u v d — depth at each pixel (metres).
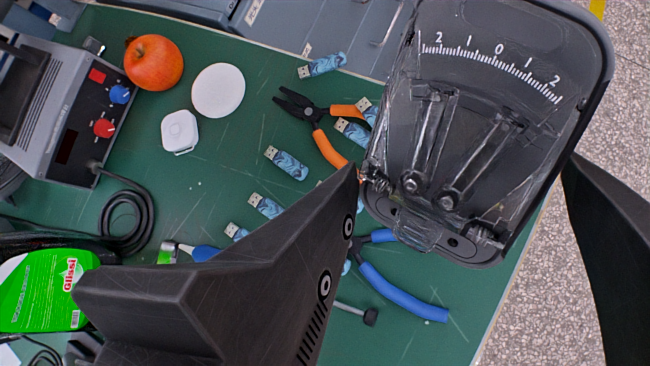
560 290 0.959
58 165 0.393
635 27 1.001
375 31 0.891
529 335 0.961
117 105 0.440
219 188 0.412
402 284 0.343
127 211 0.441
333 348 0.350
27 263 0.308
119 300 0.061
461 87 0.096
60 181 0.402
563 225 0.984
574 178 0.102
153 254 0.421
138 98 0.466
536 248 0.993
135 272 0.064
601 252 0.089
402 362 0.332
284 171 0.395
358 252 0.349
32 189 0.504
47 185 0.493
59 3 0.517
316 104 0.398
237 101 0.416
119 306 0.063
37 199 0.496
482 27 0.087
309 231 0.096
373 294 0.348
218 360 0.067
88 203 0.461
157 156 0.442
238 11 0.505
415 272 0.342
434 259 0.339
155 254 0.420
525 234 0.323
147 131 0.453
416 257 0.344
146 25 0.487
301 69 0.402
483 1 0.085
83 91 0.391
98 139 0.433
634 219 0.074
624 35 1.008
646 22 0.993
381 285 0.336
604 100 1.004
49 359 0.438
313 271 0.099
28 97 0.386
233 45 0.440
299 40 0.639
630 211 0.077
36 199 0.497
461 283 0.330
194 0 0.511
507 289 0.321
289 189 0.390
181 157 0.433
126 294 0.060
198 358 0.068
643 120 0.961
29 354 0.457
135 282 0.062
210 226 0.407
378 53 0.959
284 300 0.087
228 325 0.069
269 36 0.568
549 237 0.989
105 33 0.511
